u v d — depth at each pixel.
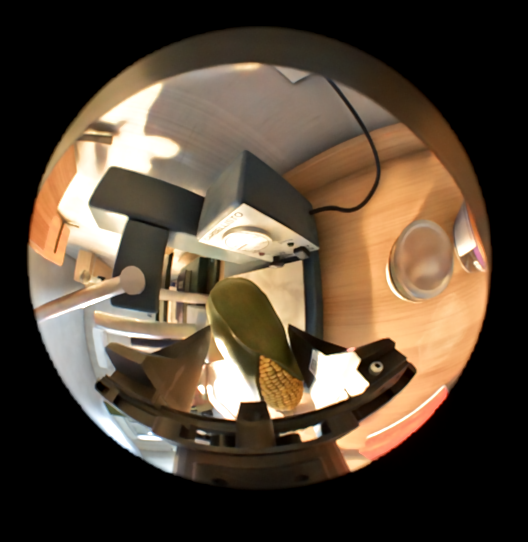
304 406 0.154
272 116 0.134
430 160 0.065
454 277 0.051
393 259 0.088
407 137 0.073
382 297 0.135
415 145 0.074
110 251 0.626
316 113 0.119
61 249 0.181
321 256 0.217
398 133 0.078
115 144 0.103
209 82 0.071
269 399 0.074
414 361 0.068
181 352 0.060
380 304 0.135
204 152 0.191
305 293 0.192
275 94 0.098
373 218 0.161
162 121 0.111
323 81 0.064
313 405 0.144
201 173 0.237
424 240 0.060
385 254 0.142
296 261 0.210
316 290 0.186
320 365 0.061
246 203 0.104
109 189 0.090
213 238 0.156
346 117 0.111
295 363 0.091
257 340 0.088
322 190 0.235
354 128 0.125
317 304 0.181
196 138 0.161
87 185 0.140
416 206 0.106
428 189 0.084
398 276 0.078
